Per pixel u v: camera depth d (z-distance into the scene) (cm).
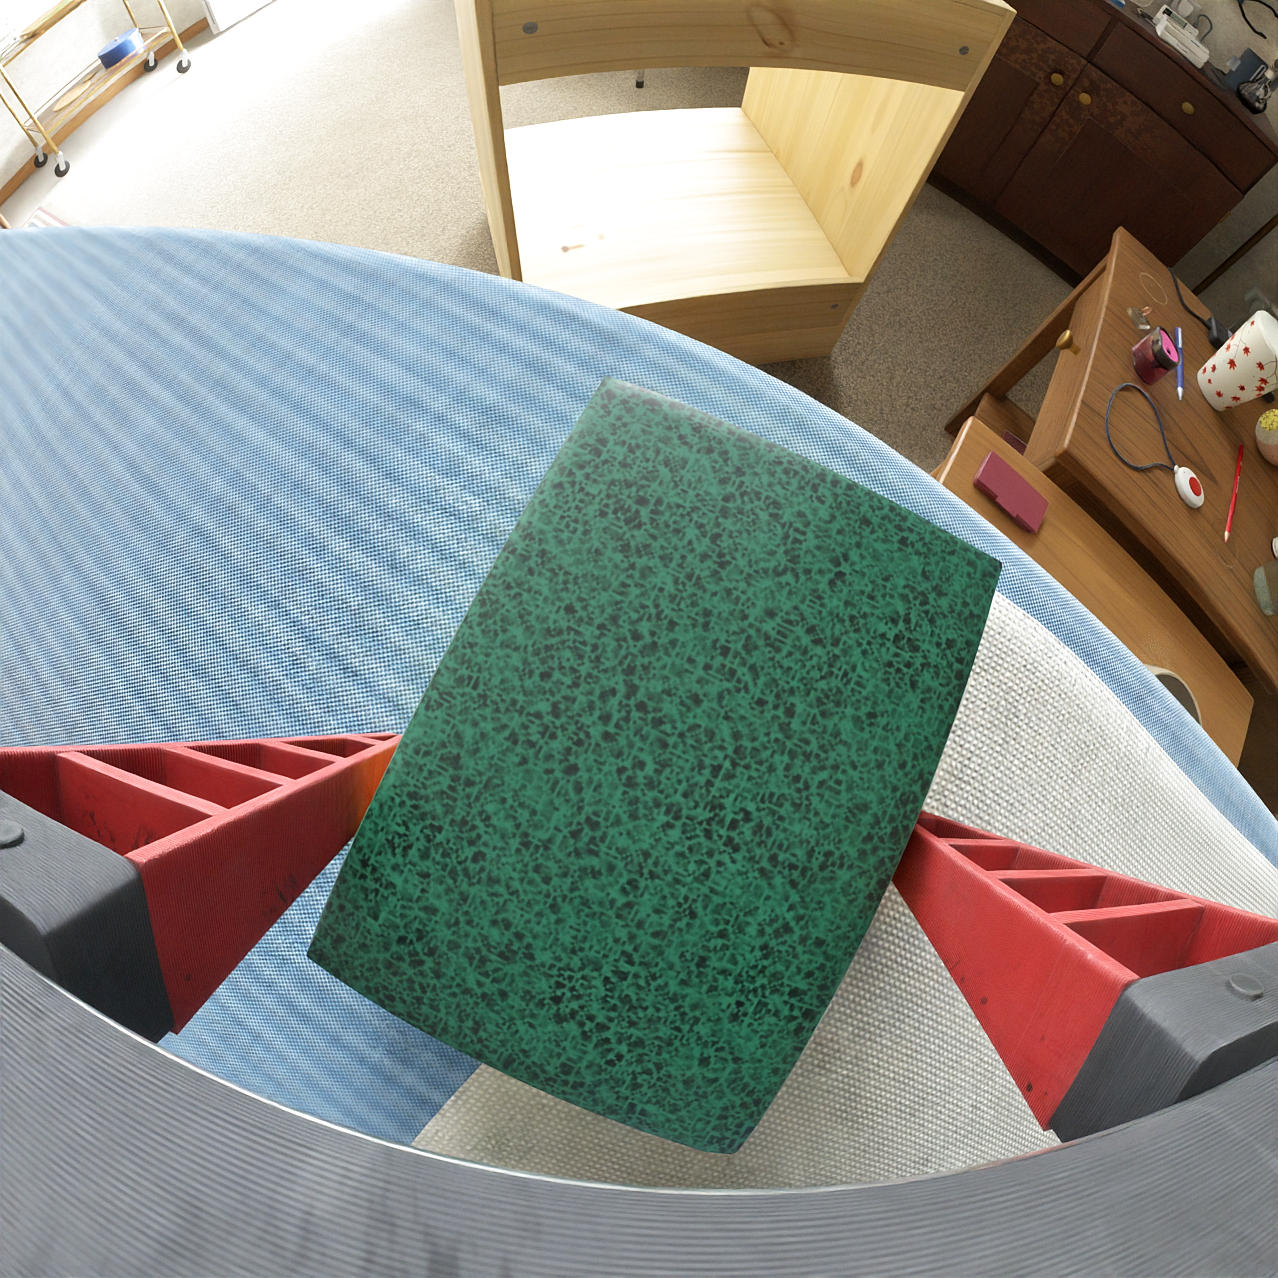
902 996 10.5
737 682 8.3
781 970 7.5
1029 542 49.4
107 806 5.1
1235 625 45.8
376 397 12.2
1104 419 48.5
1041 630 12.2
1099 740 11.8
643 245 93.3
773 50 45.1
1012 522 49.6
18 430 11.6
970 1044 10.4
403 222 116.8
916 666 8.4
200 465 11.7
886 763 8.1
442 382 12.4
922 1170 9.7
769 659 8.4
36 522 11.1
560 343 12.7
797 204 98.1
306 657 11.1
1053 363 121.7
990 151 106.4
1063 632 12.3
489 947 7.5
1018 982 5.2
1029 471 50.9
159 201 117.6
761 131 101.3
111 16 95.7
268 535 11.5
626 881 7.7
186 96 129.8
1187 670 48.6
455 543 11.7
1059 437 49.5
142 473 11.6
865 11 39.5
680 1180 9.5
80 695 10.5
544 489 8.9
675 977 7.5
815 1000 7.4
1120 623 48.8
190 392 12.0
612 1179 9.4
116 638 10.9
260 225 115.7
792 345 109.1
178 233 13.2
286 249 13.0
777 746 8.1
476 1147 9.4
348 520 11.7
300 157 121.2
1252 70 43.5
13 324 12.3
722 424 9.2
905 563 8.7
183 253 12.9
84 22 86.4
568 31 39.6
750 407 12.7
